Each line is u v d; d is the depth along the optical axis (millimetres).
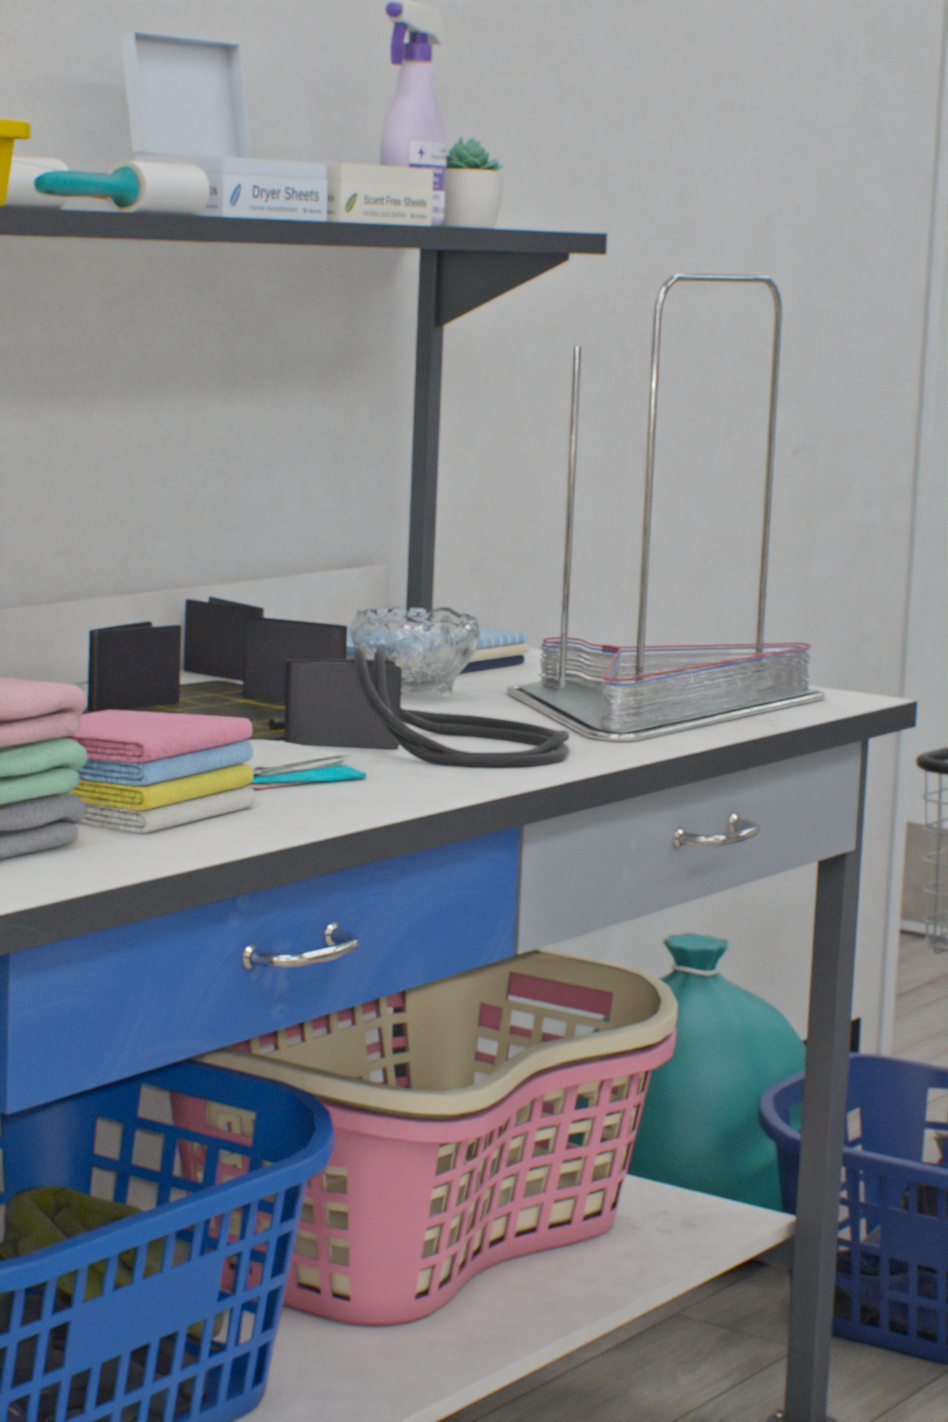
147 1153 3438
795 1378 3443
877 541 4774
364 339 3585
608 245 4007
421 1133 2966
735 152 4252
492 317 3802
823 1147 3389
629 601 4167
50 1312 2508
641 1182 3558
